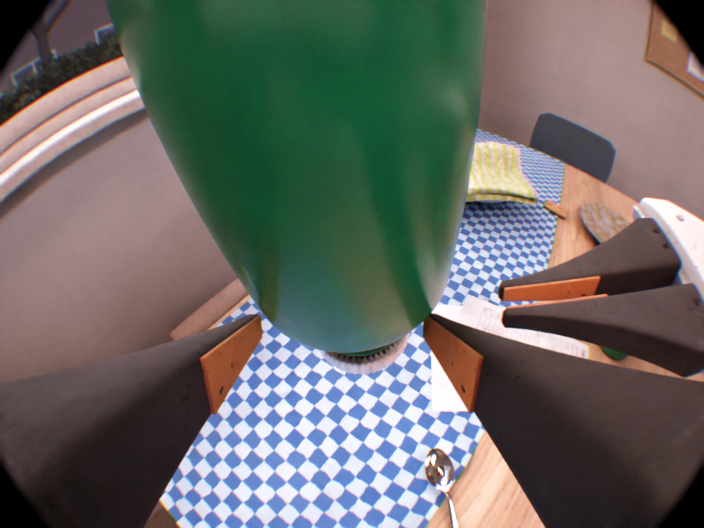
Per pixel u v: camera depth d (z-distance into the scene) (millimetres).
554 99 1108
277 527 203
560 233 507
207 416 57
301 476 244
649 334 73
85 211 295
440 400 300
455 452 253
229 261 69
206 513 203
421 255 61
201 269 531
